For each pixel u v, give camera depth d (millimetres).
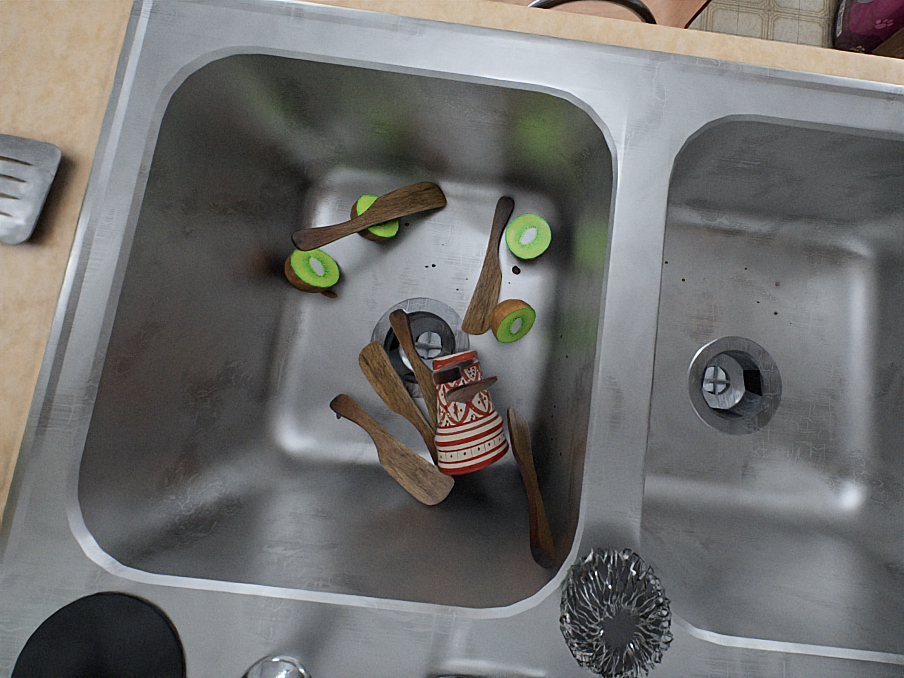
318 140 390
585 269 327
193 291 310
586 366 282
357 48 275
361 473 396
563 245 434
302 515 317
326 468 396
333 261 430
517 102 297
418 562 279
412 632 237
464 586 261
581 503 252
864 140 291
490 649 237
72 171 262
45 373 244
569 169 365
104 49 271
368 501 350
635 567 230
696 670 240
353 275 439
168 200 281
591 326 283
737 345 445
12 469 241
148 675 226
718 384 486
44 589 232
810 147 308
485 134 347
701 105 280
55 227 257
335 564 267
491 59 278
